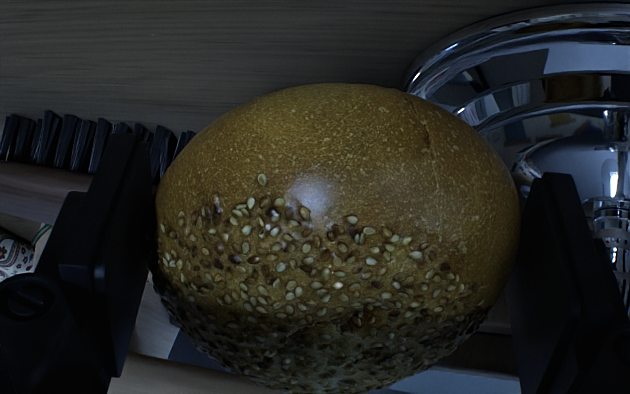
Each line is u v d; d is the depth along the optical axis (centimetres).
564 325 13.0
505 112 22.5
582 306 12.8
